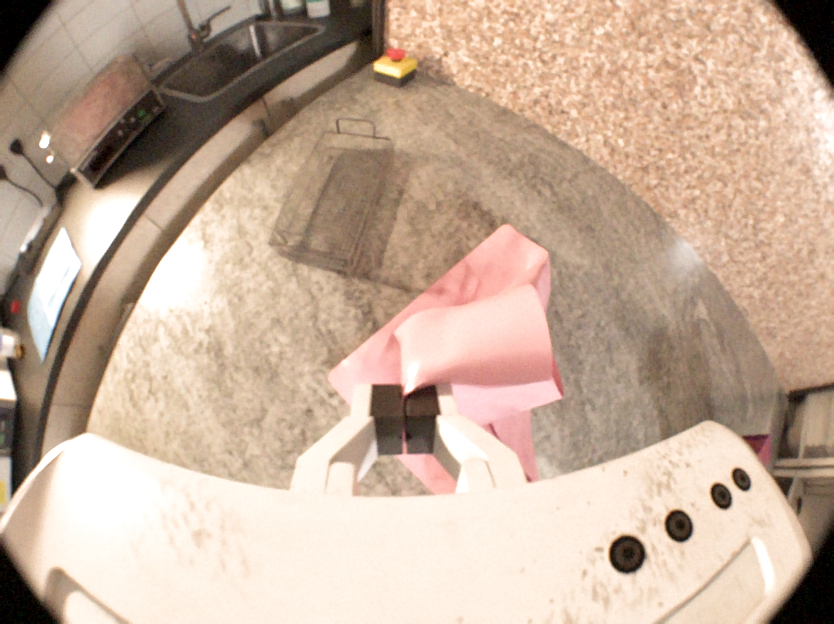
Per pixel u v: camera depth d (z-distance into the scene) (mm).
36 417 205
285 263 395
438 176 455
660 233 486
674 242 486
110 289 378
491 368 81
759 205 265
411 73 509
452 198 445
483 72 476
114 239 332
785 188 185
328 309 383
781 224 235
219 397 337
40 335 248
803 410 418
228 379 345
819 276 180
